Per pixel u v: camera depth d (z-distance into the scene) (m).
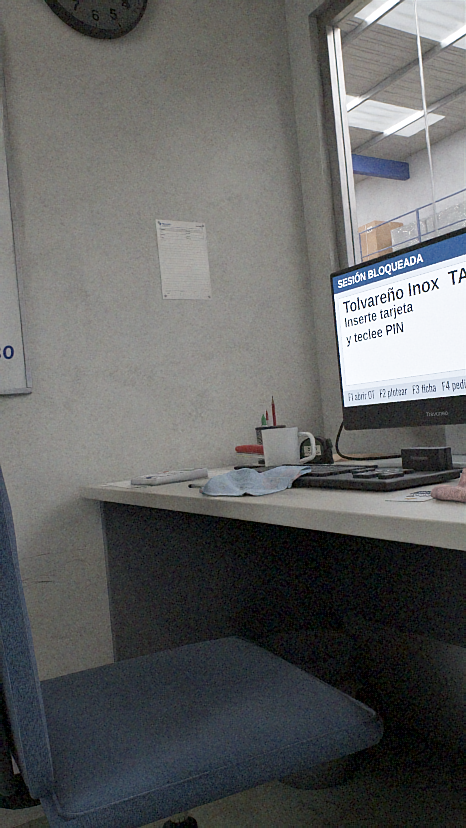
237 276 1.943
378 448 1.880
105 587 1.697
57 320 1.671
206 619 1.762
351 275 1.492
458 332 1.271
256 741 0.867
